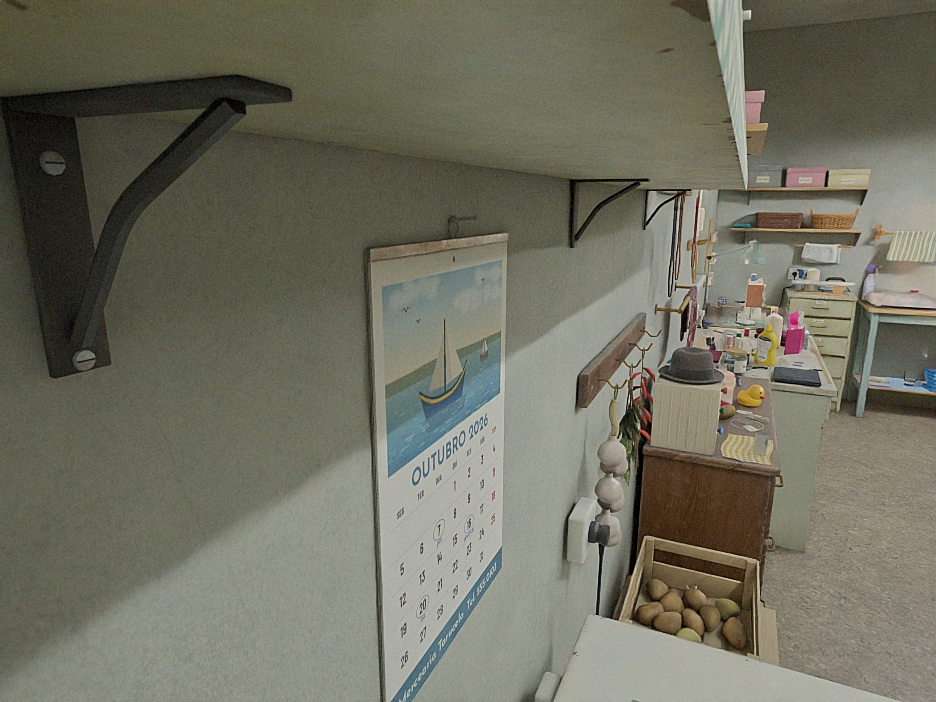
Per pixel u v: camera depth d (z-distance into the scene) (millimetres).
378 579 461
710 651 906
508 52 135
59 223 216
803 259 4655
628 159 461
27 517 224
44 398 225
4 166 206
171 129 262
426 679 556
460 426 569
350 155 380
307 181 345
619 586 1757
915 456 3704
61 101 187
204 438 295
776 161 4628
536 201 722
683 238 2512
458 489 580
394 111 222
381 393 433
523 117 237
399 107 213
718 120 245
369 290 409
